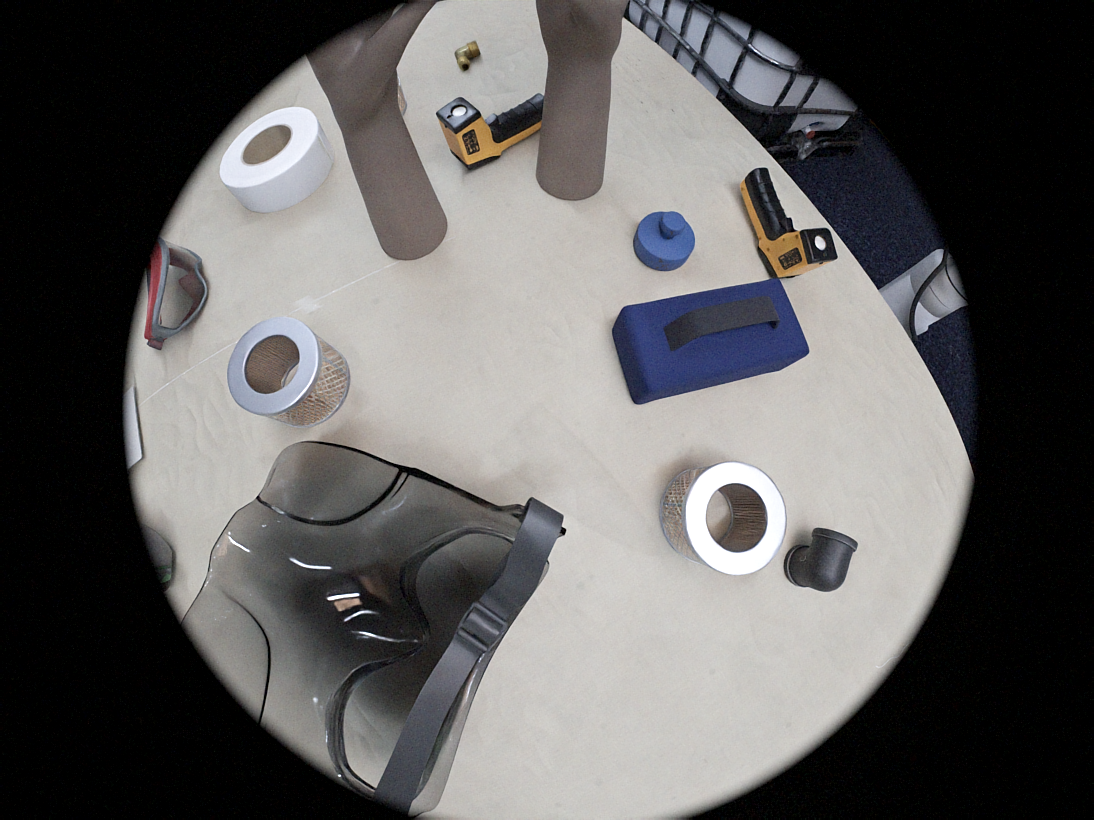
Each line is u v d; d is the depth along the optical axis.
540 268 0.455
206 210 0.460
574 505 0.391
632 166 0.501
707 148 0.519
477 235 0.462
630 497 0.395
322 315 0.428
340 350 0.419
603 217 0.477
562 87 0.348
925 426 0.433
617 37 0.283
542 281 0.451
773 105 1.235
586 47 0.298
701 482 0.332
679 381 0.365
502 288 0.446
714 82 1.323
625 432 0.412
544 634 0.360
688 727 0.343
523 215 0.472
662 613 0.370
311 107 0.512
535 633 0.360
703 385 0.394
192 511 0.366
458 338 0.429
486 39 0.563
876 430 0.427
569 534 0.384
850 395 0.436
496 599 0.298
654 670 0.356
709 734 0.341
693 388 0.397
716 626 0.368
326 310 0.429
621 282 0.456
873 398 0.437
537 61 0.550
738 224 0.487
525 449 0.402
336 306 0.431
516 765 0.328
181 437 0.385
